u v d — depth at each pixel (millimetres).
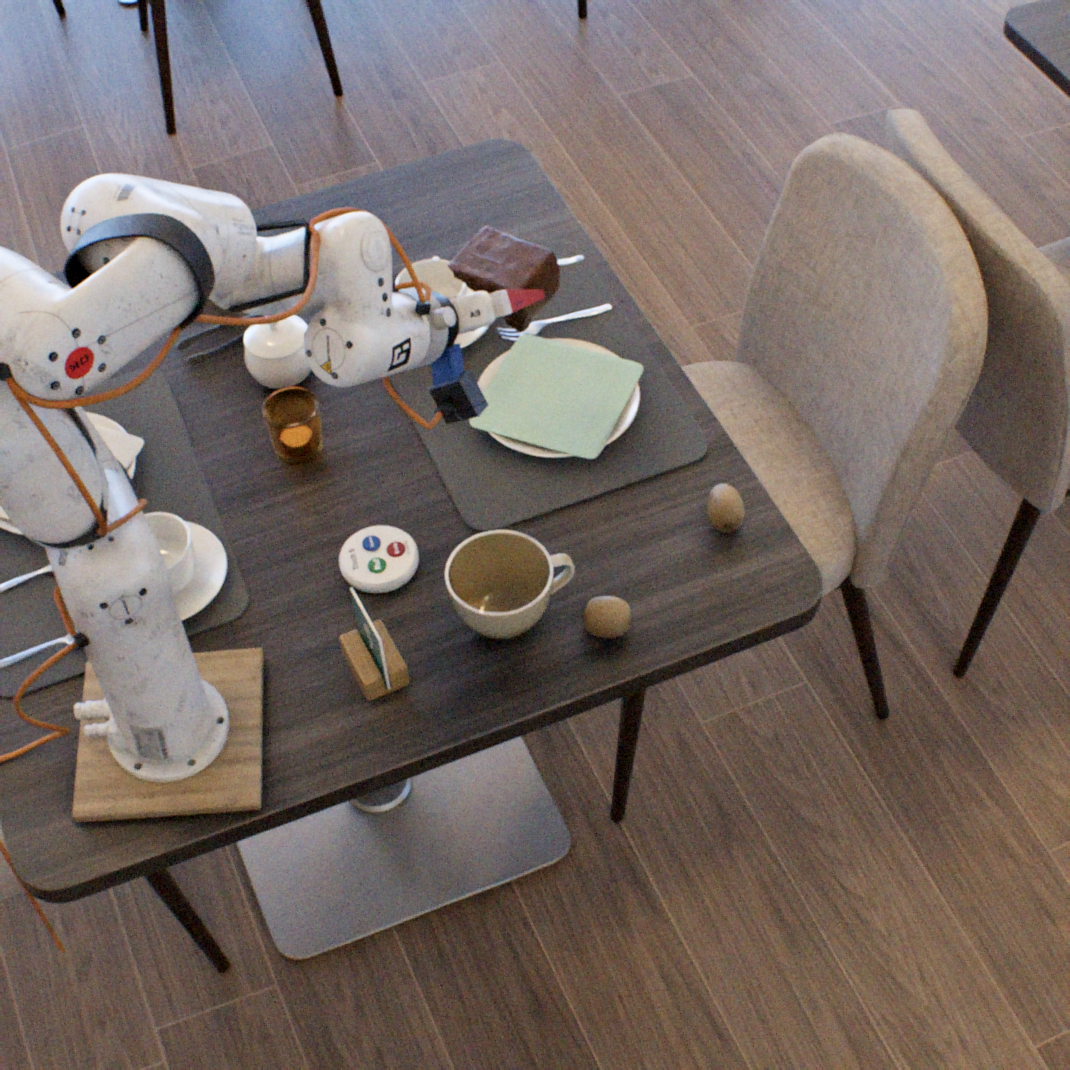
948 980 2294
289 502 1892
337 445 1946
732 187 3407
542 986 2310
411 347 1542
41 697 1728
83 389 1218
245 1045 2258
